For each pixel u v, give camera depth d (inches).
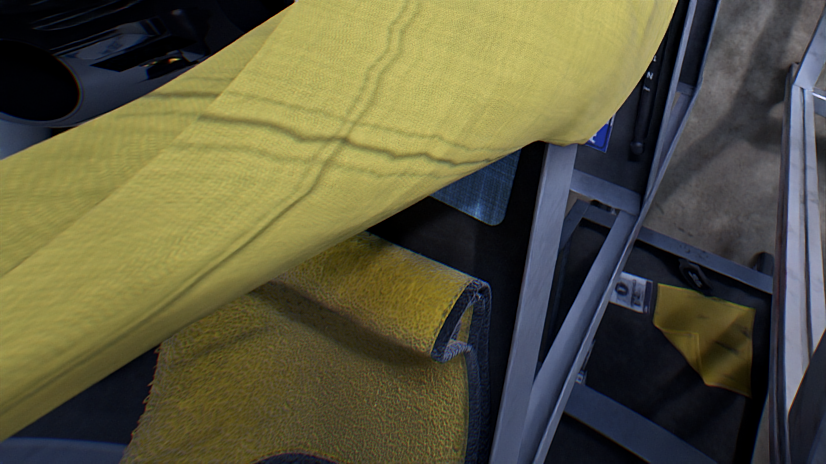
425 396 13.88
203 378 14.62
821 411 14.19
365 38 5.26
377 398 14.38
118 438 17.49
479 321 13.19
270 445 15.28
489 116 5.91
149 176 3.83
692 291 47.67
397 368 14.02
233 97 4.30
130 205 3.74
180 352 14.32
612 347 51.93
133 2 11.28
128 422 17.36
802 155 31.34
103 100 12.12
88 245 3.62
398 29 5.52
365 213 4.99
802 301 21.11
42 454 17.76
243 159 4.14
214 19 10.89
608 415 32.80
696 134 49.45
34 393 3.84
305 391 14.97
